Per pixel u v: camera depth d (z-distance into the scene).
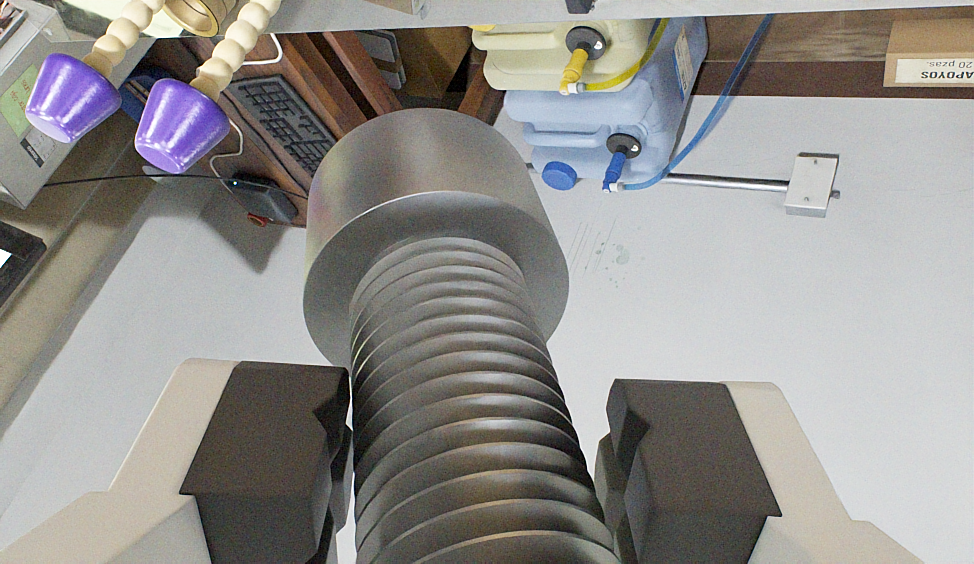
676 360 1.247
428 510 0.051
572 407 1.273
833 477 1.058
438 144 0.080
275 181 1.546
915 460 1.030
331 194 0.080
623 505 0.066
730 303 1.265
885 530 0.999
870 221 1.248
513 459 0.053
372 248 0.075
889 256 1.203
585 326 1.350
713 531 0.054
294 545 0.055
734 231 1.338
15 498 1.678
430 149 0.079
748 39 1.495
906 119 1.327
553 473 0.052
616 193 1.490
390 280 0.072
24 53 0.808
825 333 1.175
